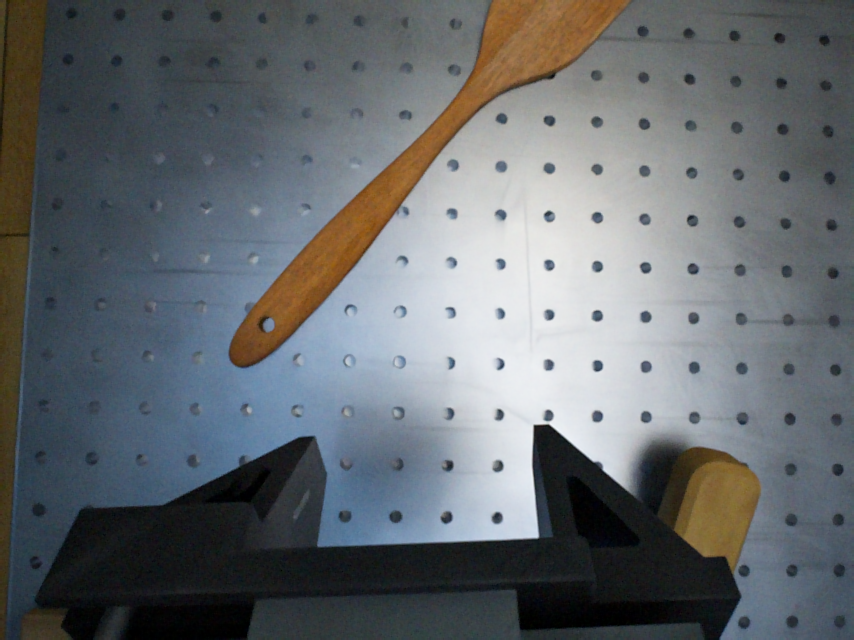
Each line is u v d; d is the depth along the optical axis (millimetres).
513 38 304
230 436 294
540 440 141
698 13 316
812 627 295
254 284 299
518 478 296
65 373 293
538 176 308
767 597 296
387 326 300
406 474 295
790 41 317
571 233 306
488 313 302
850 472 302
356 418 296
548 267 316
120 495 290
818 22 318
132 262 298
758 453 301
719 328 305
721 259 307
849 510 300
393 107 308
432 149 299
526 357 301
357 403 297
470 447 297
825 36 318
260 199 302
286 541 120
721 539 254
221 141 304
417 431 297
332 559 93
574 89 311
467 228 305
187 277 299
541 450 139
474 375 299
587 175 308
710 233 308
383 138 307
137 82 305
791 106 314
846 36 318
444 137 300
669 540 117
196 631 99
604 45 314
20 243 1063
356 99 308
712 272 307
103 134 302
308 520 137
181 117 304
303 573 92
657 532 119
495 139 308
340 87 308
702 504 252
